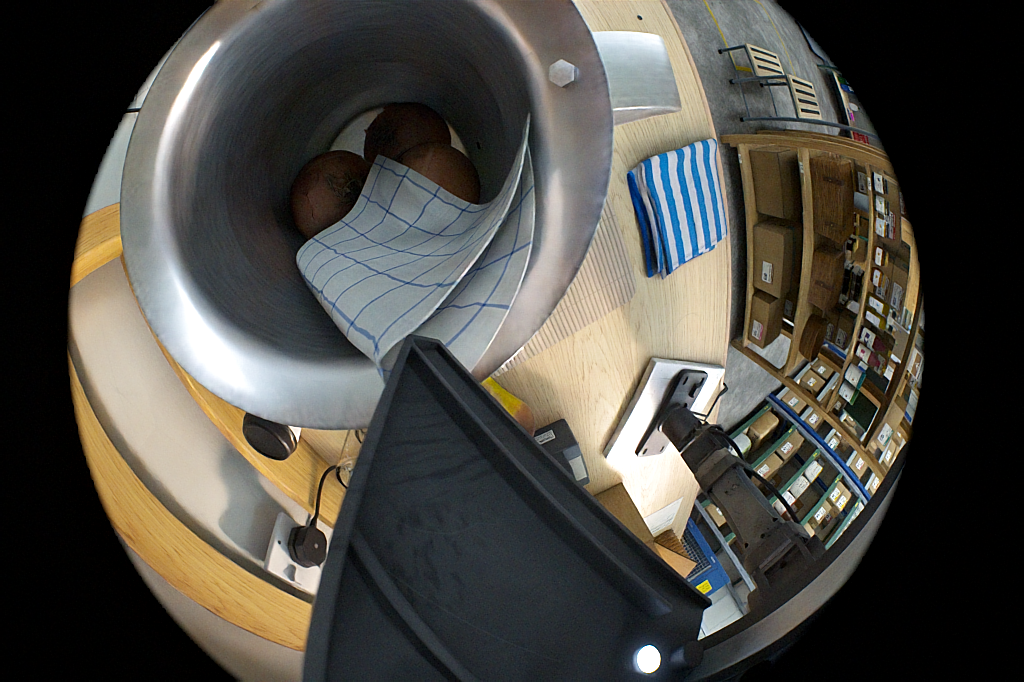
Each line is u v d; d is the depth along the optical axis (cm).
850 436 70.4
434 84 15.9
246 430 22.0
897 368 56.5
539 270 9.4
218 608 9.3
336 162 16.1
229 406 24.9
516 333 9.7
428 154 15.2
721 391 49.2
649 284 35.2
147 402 15.3
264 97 9.4
